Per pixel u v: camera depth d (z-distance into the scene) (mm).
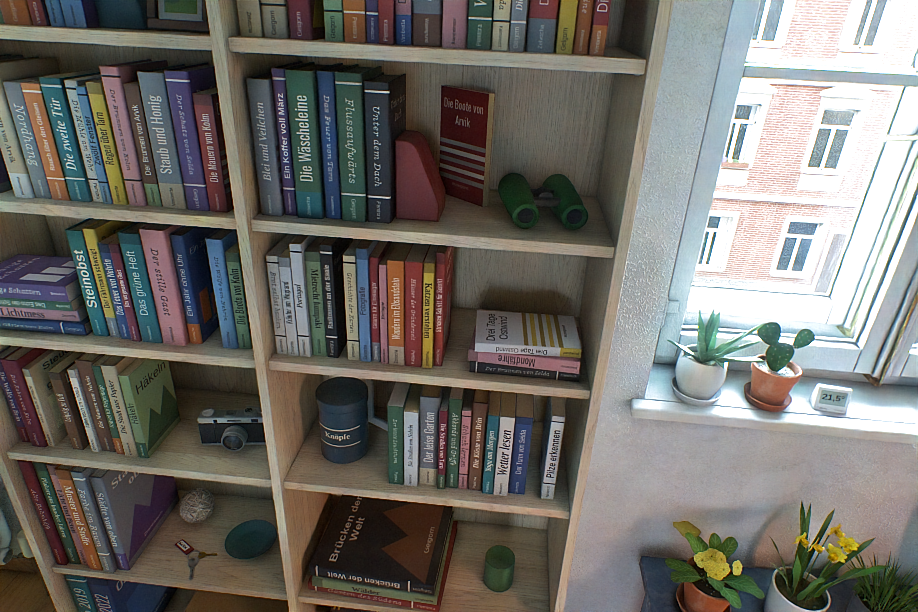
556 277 1209
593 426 1022
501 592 1356
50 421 1212
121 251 1003
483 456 1132
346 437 1190
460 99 998
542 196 963
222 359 1051
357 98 853
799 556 1342
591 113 1061
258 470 1194
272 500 1572
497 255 1200
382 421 1335
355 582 1302
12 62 911
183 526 1484
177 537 1453
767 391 1314
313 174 909
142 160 931
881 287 1322
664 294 1235
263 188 928
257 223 927
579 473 1071
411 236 911
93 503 1265
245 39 806
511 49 800
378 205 925
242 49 812
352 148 886
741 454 1397
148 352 1061
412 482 1169
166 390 1255
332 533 1382
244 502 1562
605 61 774
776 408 1317
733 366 1468
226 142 861
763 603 1427
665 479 1452
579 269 1196
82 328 1083
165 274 1013
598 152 1090
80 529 1304
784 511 1460
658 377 1434
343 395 1181
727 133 1192
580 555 1597
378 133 875
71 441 1217
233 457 1224
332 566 1302
